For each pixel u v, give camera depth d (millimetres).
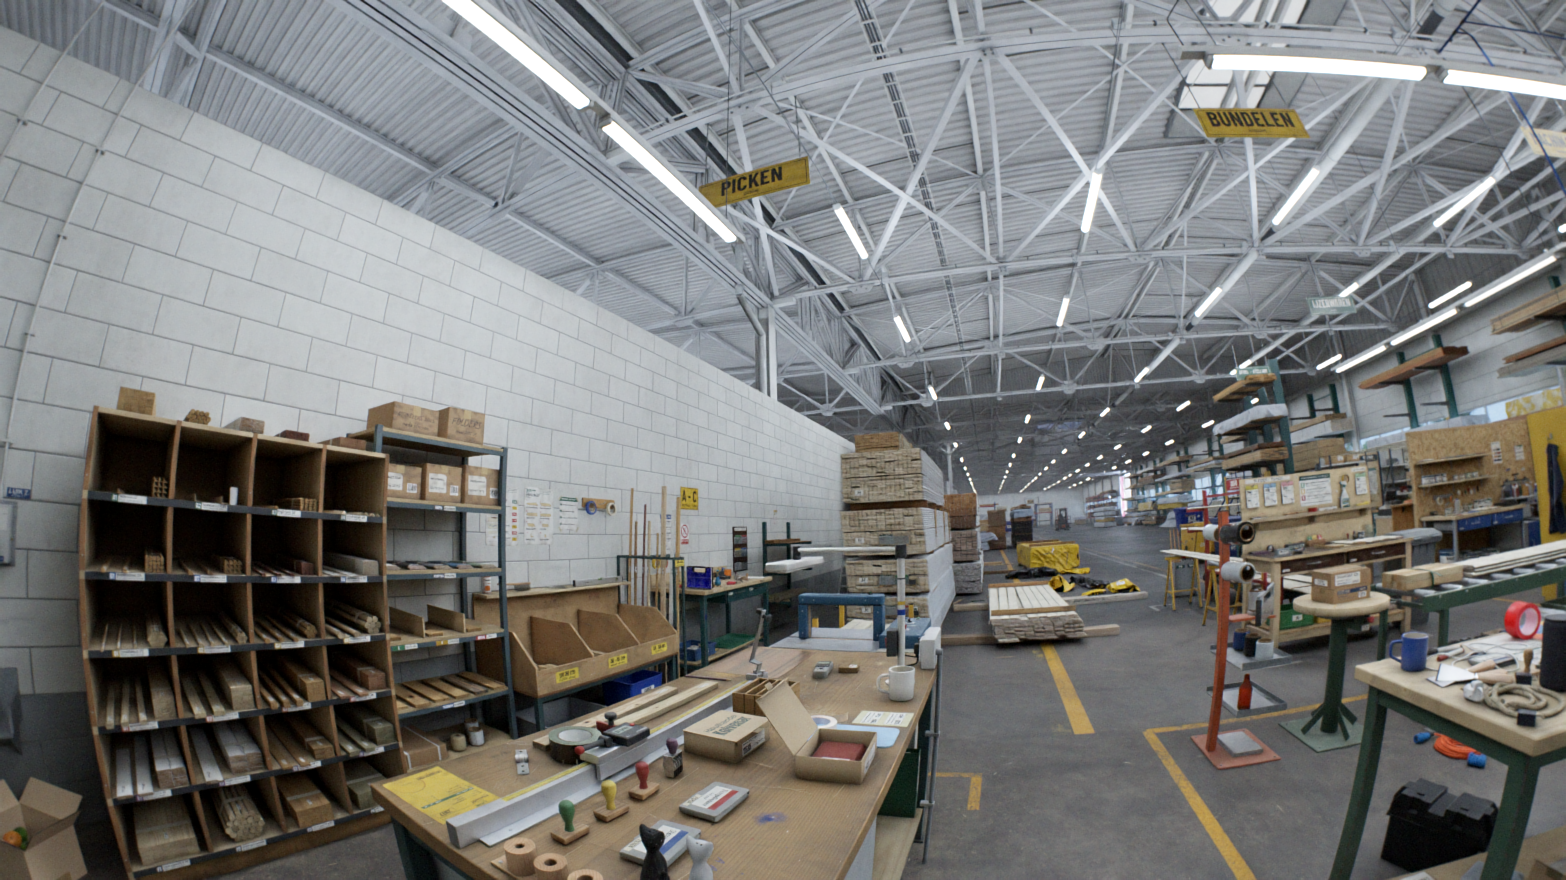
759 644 6214
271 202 1760
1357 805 620
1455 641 1116
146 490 1235
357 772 1645
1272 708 1587
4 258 588
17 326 682
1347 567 1649
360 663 1833
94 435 785
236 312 1662
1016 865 1459
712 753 1057
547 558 3673
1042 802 1898
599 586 3914
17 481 702
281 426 1921
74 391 936
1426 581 1282
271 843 1070
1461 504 2765
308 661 1594
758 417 7403
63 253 823
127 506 1145
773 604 7377
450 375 2992
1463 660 503
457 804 710
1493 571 1026
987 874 1445
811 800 847
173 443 1076
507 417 3433
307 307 2044
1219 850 1111
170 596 981
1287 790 1252
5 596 605
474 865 546
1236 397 11171
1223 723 2098
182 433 1192
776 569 1731
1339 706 1482
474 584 3030
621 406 4653
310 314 2065
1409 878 422
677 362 5580
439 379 2906
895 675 1426
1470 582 1095
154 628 935
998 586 7533
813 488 9349
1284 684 2271
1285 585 3756
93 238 937
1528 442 2159
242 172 1570
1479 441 2656
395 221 2533
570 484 3983
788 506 8190
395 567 2131
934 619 5696
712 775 967
